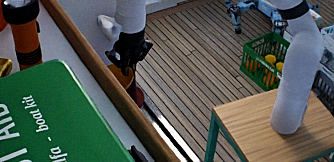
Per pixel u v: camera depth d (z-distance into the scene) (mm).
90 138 402
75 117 420
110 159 386
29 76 459
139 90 1270
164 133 1244
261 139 1315
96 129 410
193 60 2922
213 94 2700
